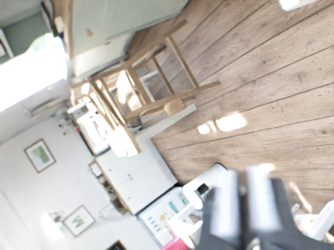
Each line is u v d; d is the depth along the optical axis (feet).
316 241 0.224
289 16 4.305
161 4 4.736
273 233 0.217
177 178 13.765
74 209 11.710
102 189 12.743
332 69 4.324
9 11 3.341
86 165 12.382
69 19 3.121
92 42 4.371
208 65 6.565
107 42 4.847
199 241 0.215
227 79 6.352
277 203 0.280
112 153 12.065
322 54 4.298
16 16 3.594
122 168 12.285
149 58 6.951
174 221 8.915
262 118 6.249
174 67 7.784
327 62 4.316
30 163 10.634
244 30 5.143
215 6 5.303
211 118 7.857
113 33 4.677
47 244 10.594
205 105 7.699
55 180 11.314
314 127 5.300
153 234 12.155
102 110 6.363
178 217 9.150
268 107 5.906
